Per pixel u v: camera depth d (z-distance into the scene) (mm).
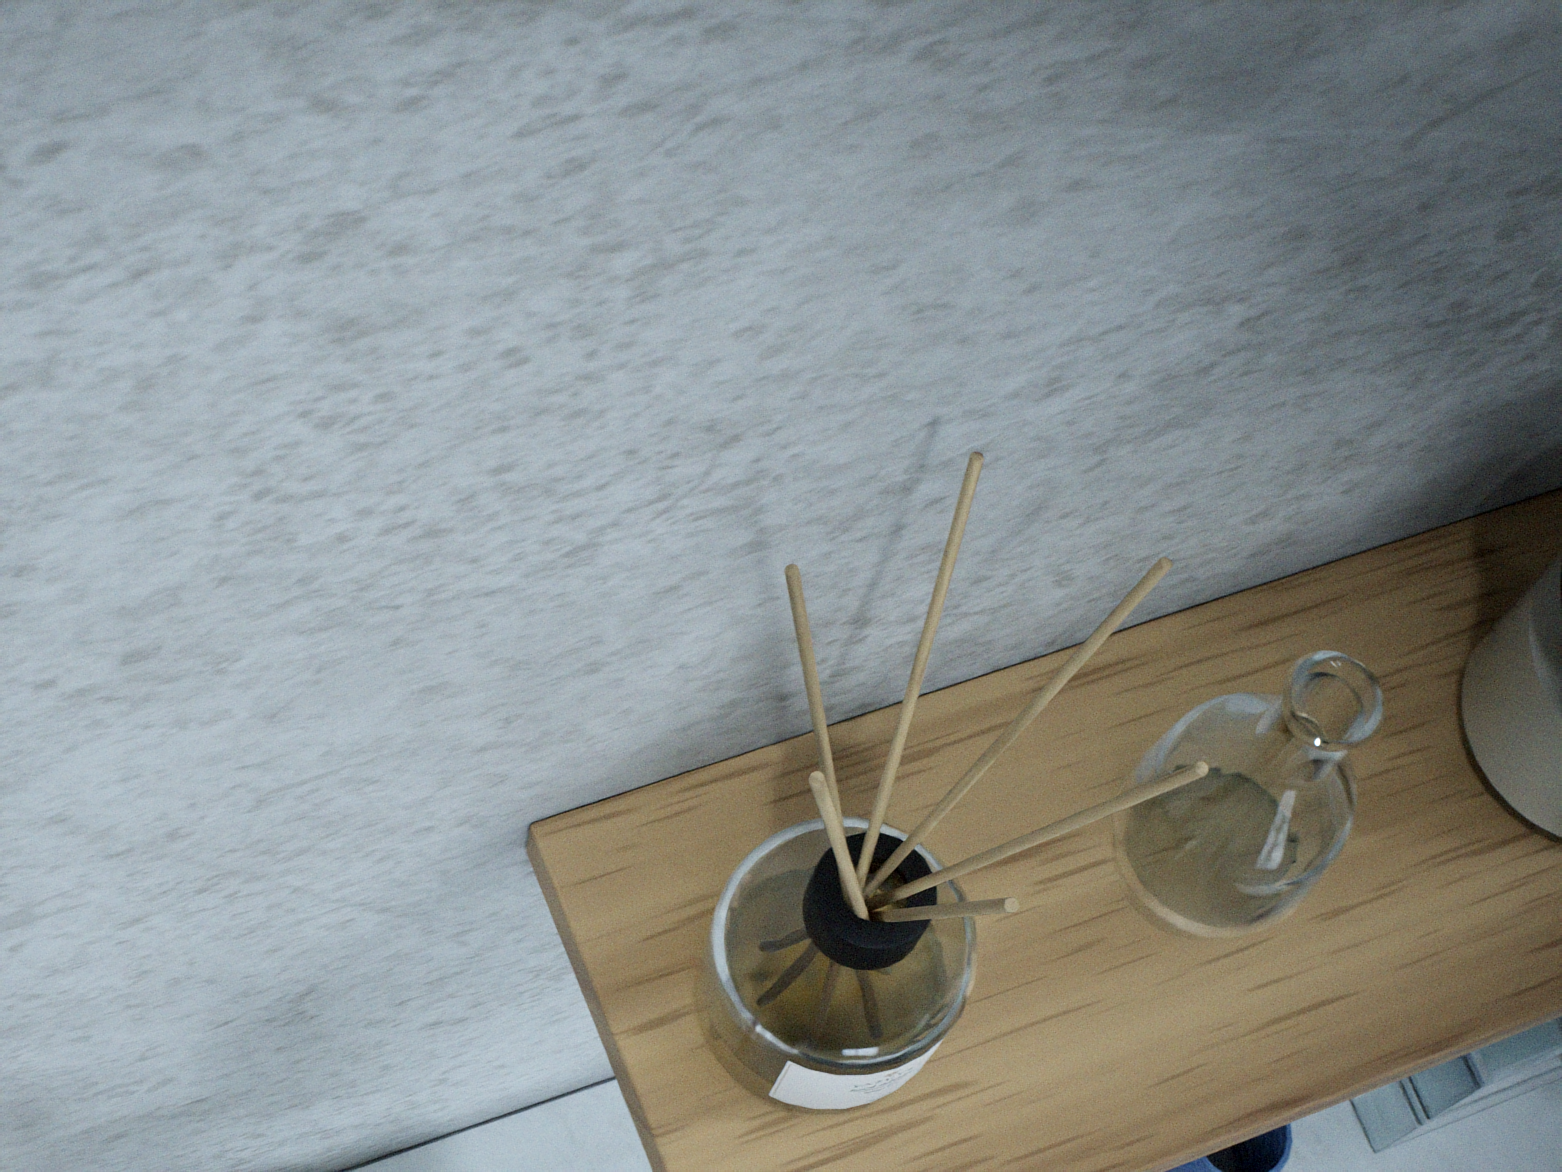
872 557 582
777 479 523
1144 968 664
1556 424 661
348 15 331
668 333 447
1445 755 686
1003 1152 647
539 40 351
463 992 811
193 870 620
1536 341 597
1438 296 549
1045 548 616
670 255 421
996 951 665
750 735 672
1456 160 486
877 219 433
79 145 338
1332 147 463
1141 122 431
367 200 375
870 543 574
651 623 574
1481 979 664
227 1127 867
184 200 358
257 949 695
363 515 473
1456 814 680
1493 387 617
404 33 339
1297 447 610
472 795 640
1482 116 471
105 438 414
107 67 324
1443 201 502
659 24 357
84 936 636
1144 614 692
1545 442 673
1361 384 585
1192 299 508
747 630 599
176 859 608
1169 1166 660
